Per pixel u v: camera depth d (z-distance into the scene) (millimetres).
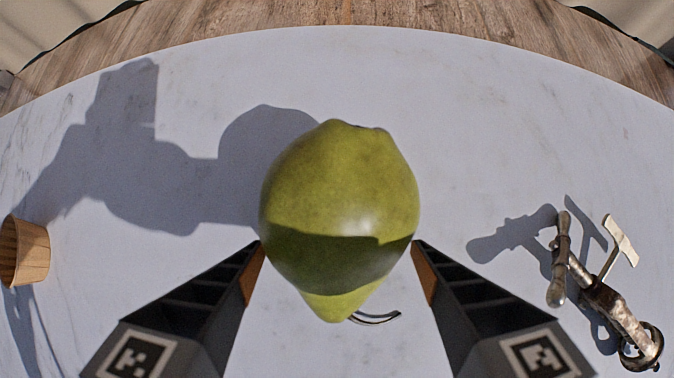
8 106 231
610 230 109
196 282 81
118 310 139
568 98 151
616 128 143
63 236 156
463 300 82
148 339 51
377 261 94
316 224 83
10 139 203
